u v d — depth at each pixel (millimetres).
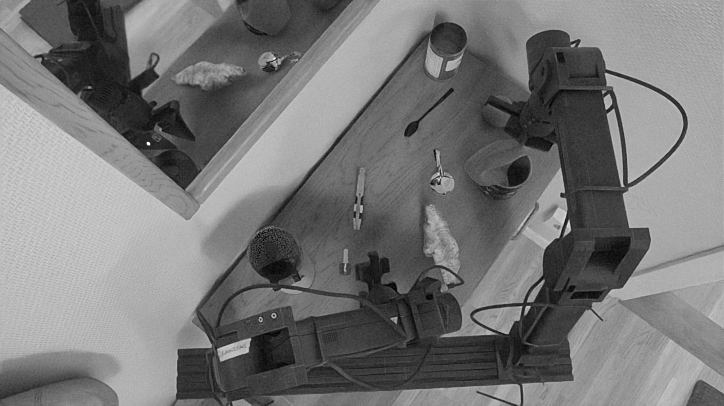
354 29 793
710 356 1786
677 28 808
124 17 419
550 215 1610
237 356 601
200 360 976
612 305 1837
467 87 1148
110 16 407
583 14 908
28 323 590
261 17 585
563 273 618
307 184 1093
